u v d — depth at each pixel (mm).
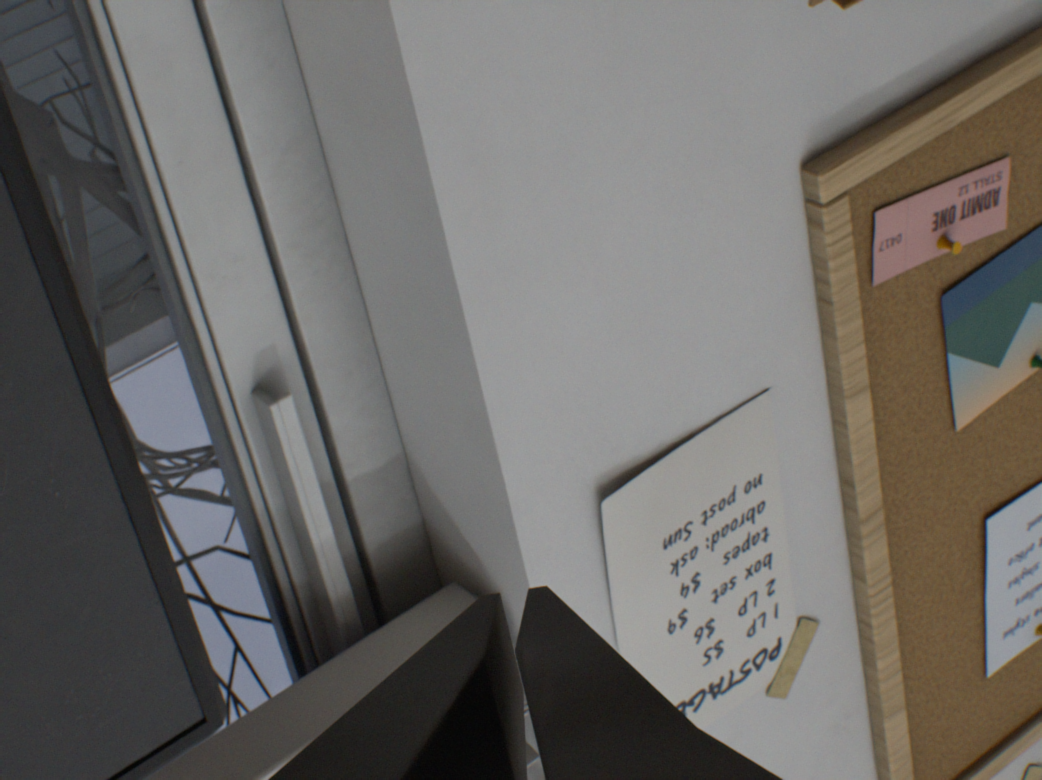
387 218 1013
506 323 1014
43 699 647
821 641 1266
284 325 1065
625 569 1125
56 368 607
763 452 1165
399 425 1129
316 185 1039
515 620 1129
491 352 1015
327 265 1061
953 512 1284
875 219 1134
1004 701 1399
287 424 1064
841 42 1088
